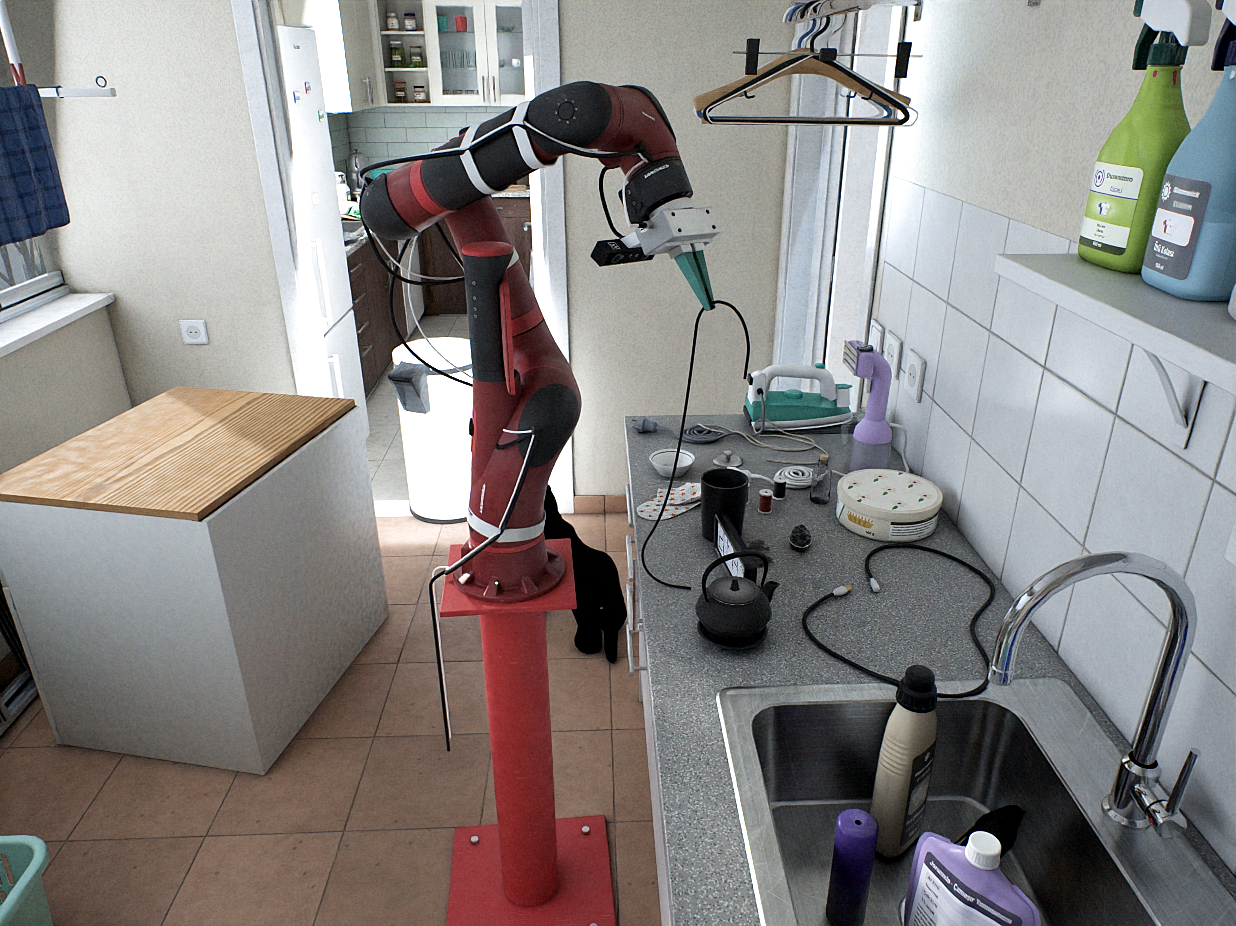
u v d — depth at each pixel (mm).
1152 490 1094
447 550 3394
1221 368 658
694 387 3474
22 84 2025
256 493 2180
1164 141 869
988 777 1258
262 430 2445
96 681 2289
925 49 1808
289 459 2319
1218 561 980
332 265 3775
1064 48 1278
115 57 2902
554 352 1638
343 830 2153
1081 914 1037
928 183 1805
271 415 2549
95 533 2077
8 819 2184
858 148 2907
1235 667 956
